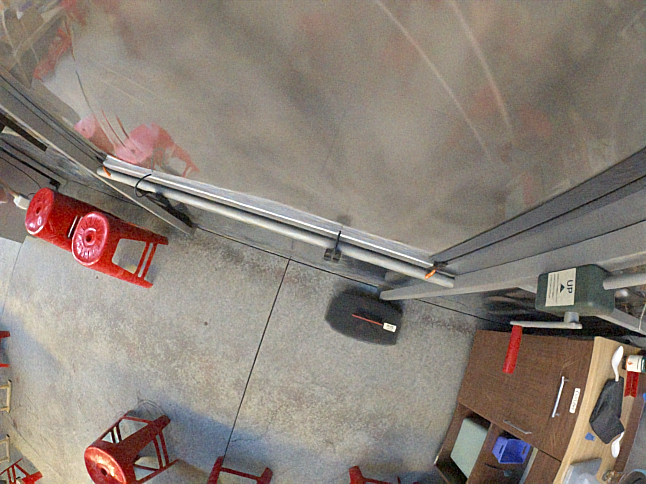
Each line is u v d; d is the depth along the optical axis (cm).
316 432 118.5
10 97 28.7
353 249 61.5
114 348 124.4
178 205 117.0
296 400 123.0
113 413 113.2
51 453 96.4
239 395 122.5
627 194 14.0
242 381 124.6
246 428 117.6
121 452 75.6
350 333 123.9
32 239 139.1
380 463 113.6
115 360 122.5
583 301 20.9
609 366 48.1
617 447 38.7
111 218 101.3
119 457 72.7
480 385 104.0
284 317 134.1
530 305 83.2
